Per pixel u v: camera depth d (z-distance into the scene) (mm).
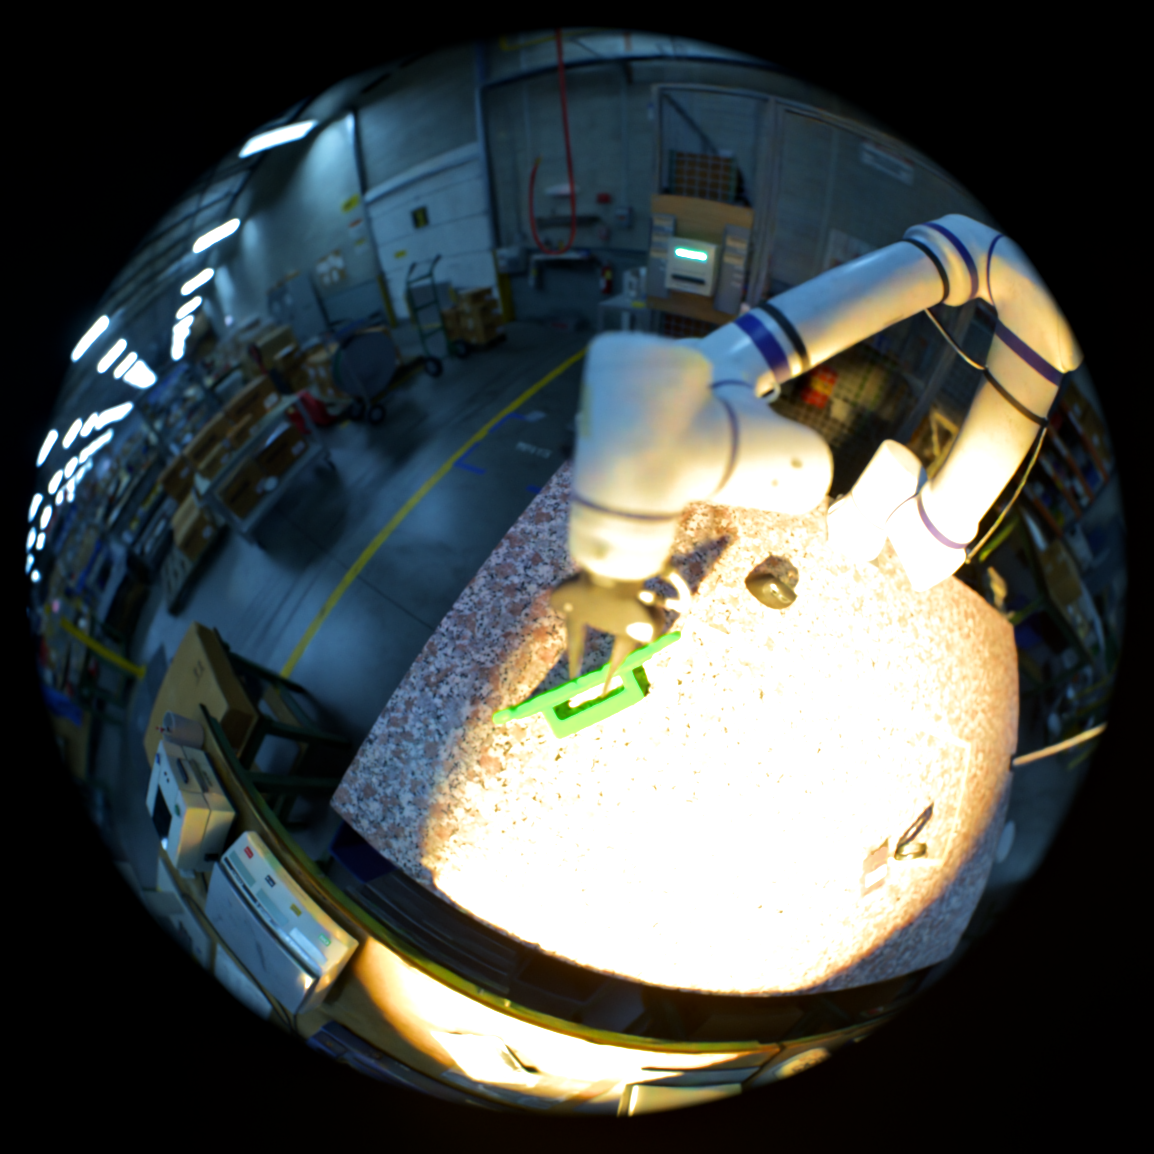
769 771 486
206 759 331
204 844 188
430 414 2415
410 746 534
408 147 1298
